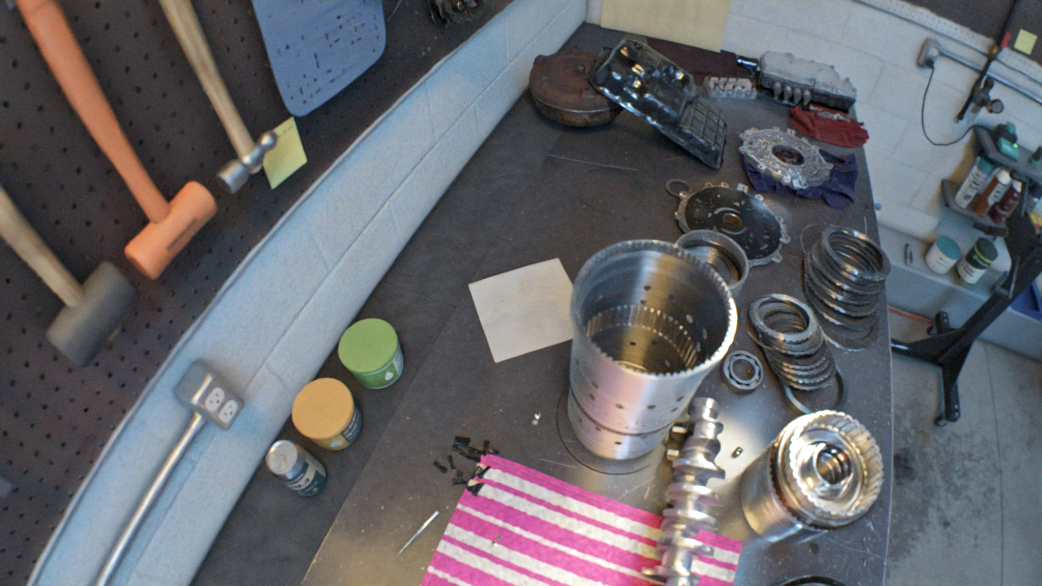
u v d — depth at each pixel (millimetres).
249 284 671
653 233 1118
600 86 1214
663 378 519
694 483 728
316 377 892
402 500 759
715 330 617
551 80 1266
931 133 1591
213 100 455
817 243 1087
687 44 1740
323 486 770
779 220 1103
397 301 1010
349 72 680
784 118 1442
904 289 1932
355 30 684
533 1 1332
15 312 317
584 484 777
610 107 1255
